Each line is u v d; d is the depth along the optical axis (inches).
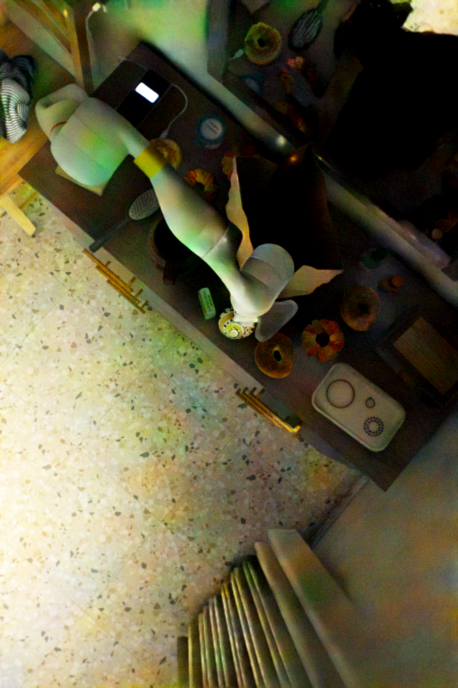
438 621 53.46
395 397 62.94
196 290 63.19
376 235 64.87
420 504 72.46
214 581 93.11
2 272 96.38
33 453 93.86
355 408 62.39
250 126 65.03
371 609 64.42
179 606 92.55
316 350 61.96
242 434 95.44
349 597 70.47
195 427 95.25
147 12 60.37
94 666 91.21
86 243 82.22
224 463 94.89
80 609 91.92
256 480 94.84
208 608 90.89
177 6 55.13
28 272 96.55
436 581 58.14
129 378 95.58
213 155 64.66
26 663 90.86
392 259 64.36
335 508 94.06
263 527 94.19
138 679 91.28
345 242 64.33
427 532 66.29
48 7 67.30
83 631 91.63
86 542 92.90
